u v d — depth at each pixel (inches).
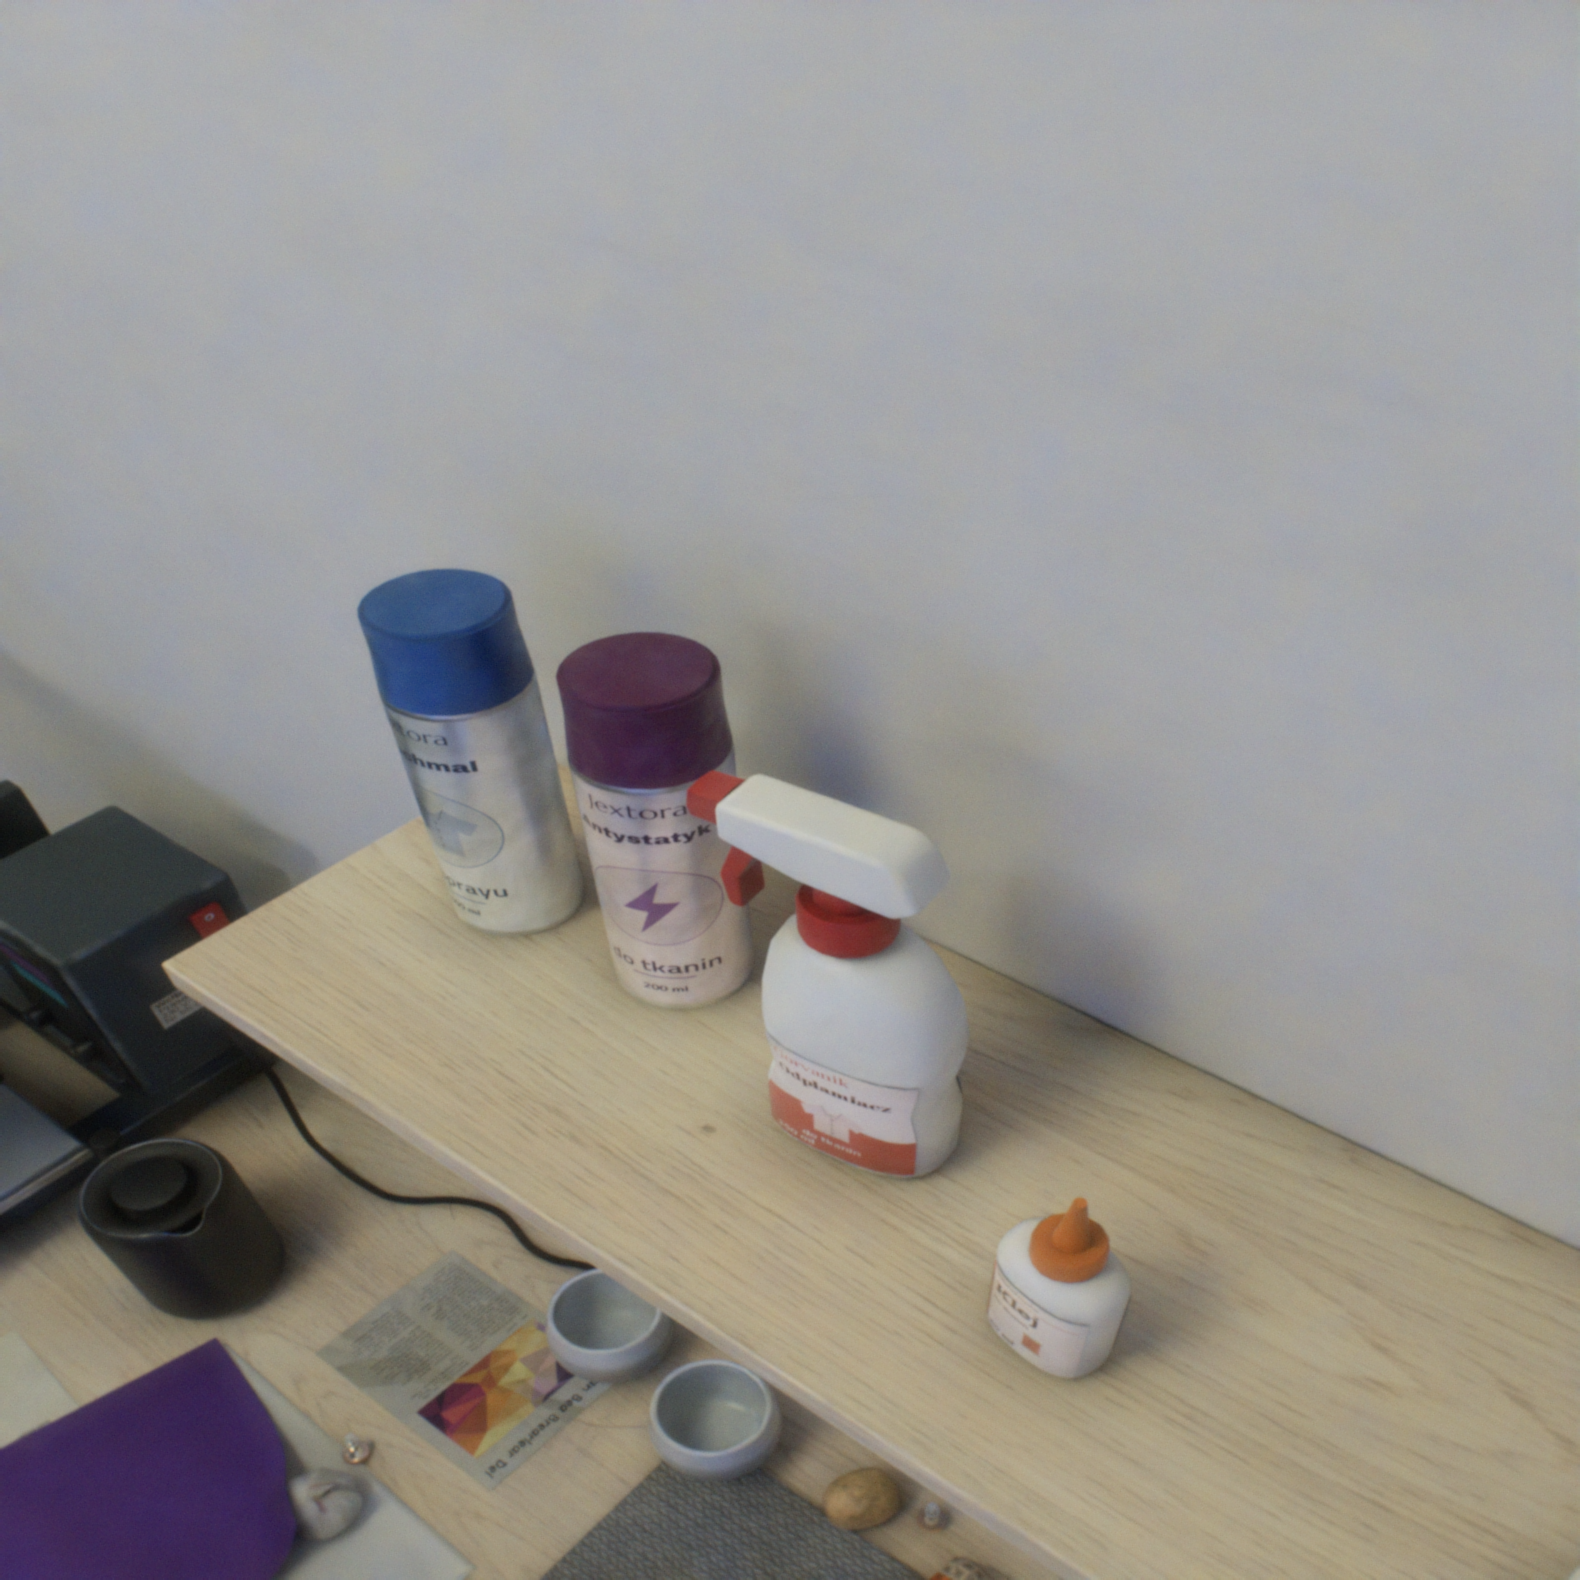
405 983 28.10
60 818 63.10
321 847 45.97
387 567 31.65
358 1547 42.23
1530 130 13.54
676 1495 42.99
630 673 22.21
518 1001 27.70
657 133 19.54
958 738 24.16
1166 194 15.98
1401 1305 22.76
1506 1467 20.90
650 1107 25.84
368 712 37.19
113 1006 43.68
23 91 27.77
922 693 23.94
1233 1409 21.61
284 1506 41.73
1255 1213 24.01
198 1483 43.65
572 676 22.19
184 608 39.75
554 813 27.11
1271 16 14.19
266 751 43.25
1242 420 17.25
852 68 17.21
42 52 26.57
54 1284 48.68
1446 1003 21.59
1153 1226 23.88
